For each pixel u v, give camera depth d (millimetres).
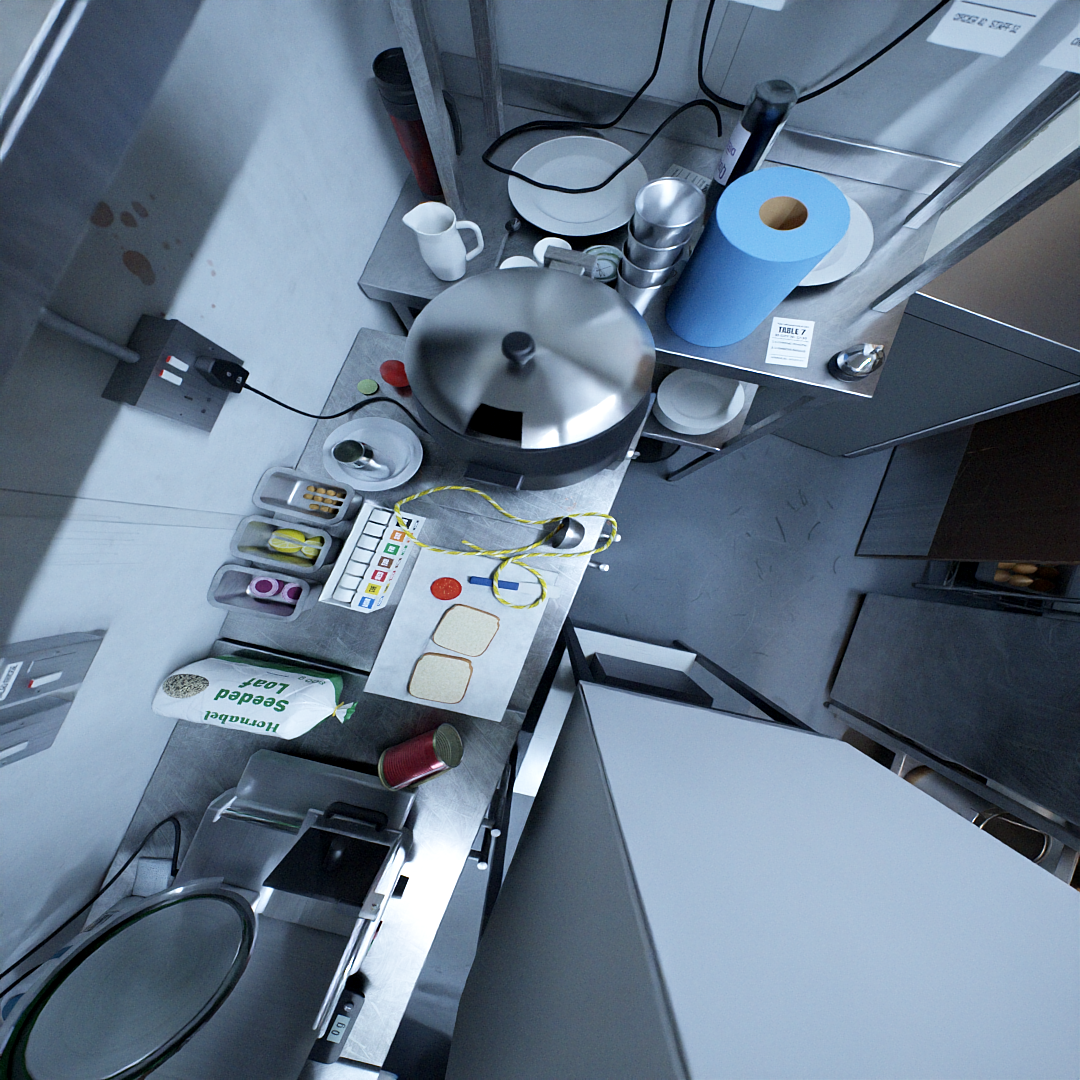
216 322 460
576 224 631
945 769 1062
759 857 351
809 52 526
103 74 141
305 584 595
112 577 463
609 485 671
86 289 343
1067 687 886
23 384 329
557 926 394
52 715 429
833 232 447
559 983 342
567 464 425
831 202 450
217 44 361
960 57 499
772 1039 208
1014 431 1159
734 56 547
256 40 388
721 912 282
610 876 326
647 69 584
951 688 1105
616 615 1546
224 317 467
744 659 1535
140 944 472
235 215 434
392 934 624
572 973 326
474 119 661
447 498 669
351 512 644
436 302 366
